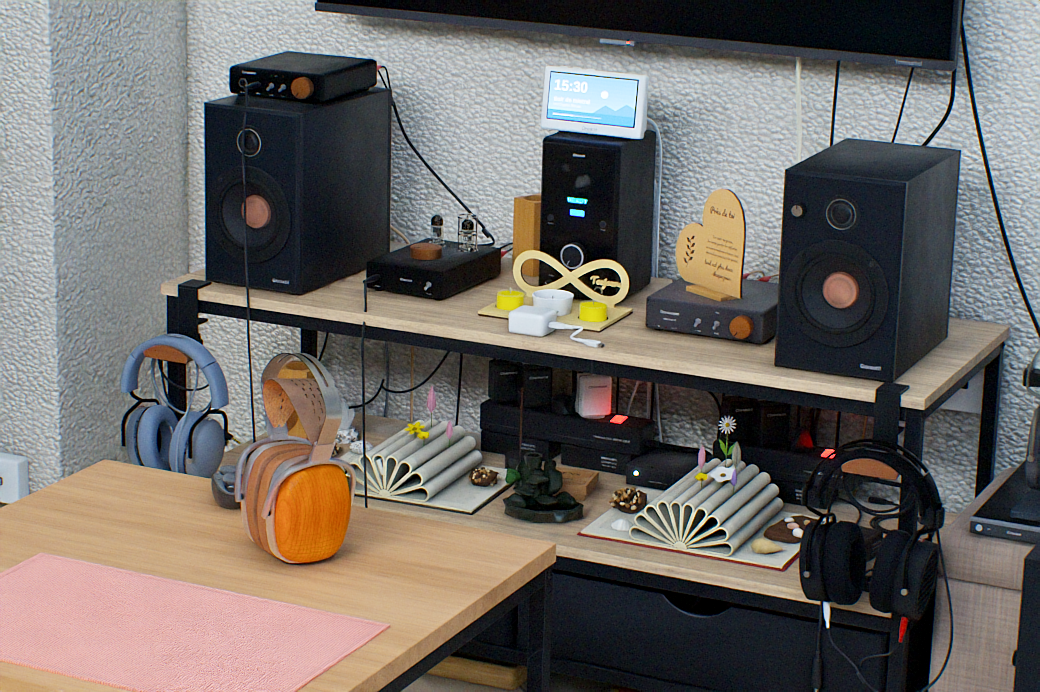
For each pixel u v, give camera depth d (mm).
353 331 3382
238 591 2569
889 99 3426
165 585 2573
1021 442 3458
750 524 3346
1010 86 3349
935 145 3413
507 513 3419
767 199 3537
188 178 3951
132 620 2479
